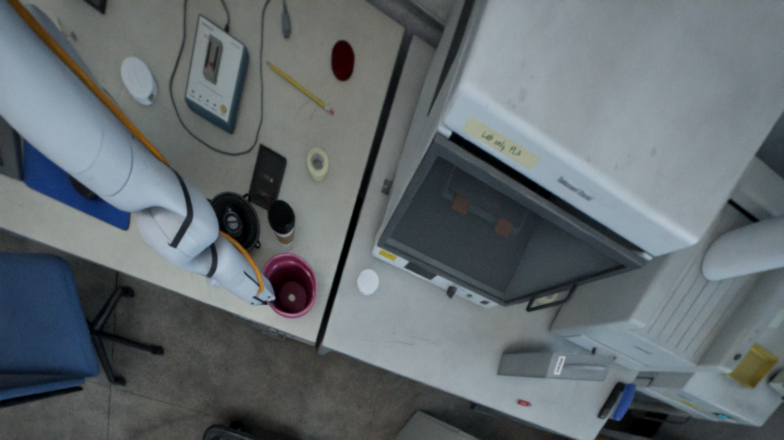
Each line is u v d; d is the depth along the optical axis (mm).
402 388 1594
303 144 604
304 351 1456
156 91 546
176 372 1419
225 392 1485
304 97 577
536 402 905
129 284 1260
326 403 1573
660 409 1187
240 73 534
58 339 916
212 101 542
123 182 248
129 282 1257
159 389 1439
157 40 524
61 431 1457
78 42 514
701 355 703
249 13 526
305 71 563
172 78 543
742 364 839
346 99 586
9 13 163
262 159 599
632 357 793
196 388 1459
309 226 659
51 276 857
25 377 831
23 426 1426
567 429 958
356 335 762
